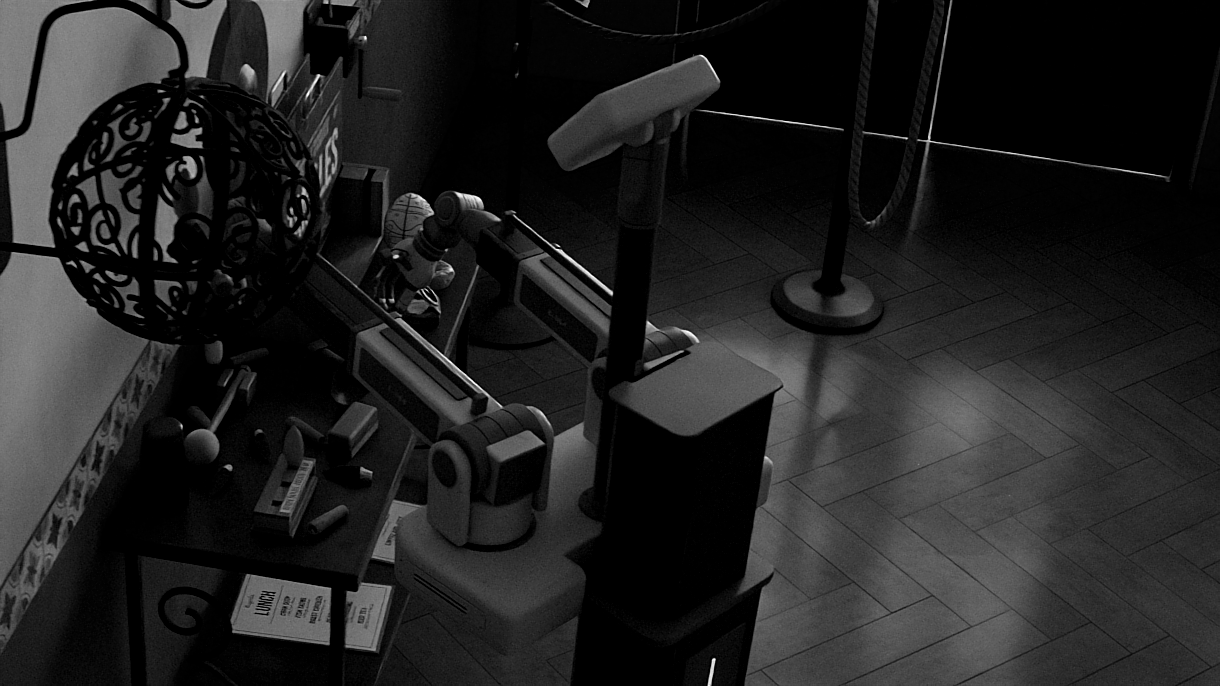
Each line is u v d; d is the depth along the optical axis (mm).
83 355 3249
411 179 5684
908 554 4615
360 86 4353
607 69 6318
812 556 4627
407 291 3646
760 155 6157
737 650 3149
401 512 4421
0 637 3085
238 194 2515
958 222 5801
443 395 3103
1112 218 5799
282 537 3449
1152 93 5843
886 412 5061
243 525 3483
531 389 5206
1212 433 4933
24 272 2941
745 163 6119
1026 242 5701
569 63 6349
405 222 4063
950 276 5565
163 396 3708
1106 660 4294
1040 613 4428
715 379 2930
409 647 4453
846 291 5424
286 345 3914
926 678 4284
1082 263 5601
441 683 4358
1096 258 5621
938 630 4403
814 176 6042
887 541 4656
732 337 5359
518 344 5353
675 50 6302
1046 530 4659
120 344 3421
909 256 5657
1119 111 5912
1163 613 4404
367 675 4024
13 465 3029
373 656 4067
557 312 3324
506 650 3031
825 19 6078
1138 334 5302
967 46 5967
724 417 2855
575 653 3194
